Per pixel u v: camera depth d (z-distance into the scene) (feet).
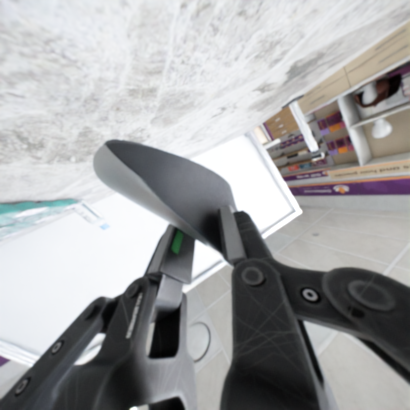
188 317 7.402
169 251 0.199
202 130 1.243
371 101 5.086
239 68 0.620
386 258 5.767
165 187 0.179
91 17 0.255
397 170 5.739
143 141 0.875
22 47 0.250
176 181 0.195
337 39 0.800
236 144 2.833
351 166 6.968
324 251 7.350
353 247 6.830
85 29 0.267
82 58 0.309
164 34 0.341
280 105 1.815
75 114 0.441
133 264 2.500
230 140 2.761
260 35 0.492
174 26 0.335
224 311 6.830
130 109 0.539
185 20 0.334
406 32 3.589
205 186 0.251
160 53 0.382
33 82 0.308
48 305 2.184
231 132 1.996
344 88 5.002
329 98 5.459
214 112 0.973
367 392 3.376
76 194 1.287
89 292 2.338
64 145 0.557
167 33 0.342
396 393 3.211
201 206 0.223
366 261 6.009
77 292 2.284
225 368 4.924
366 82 4.701
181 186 0.201
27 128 0.408
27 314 2.116
